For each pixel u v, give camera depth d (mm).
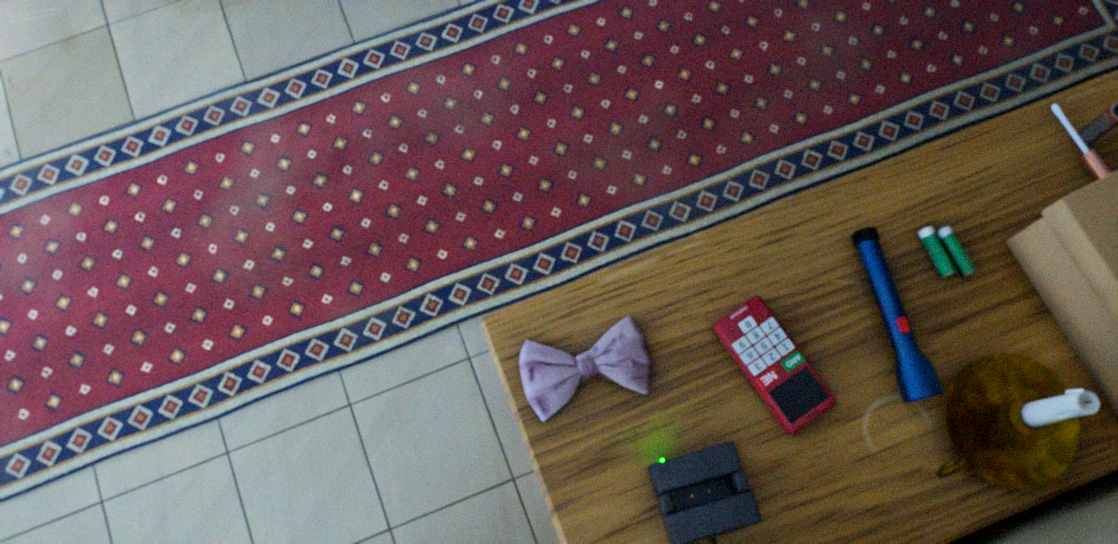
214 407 1758
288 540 1698
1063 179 872
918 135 1899
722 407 815
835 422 810
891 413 812
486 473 1728
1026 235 820
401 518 1707
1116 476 864
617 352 806
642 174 1888
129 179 1899
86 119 1947
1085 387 816
